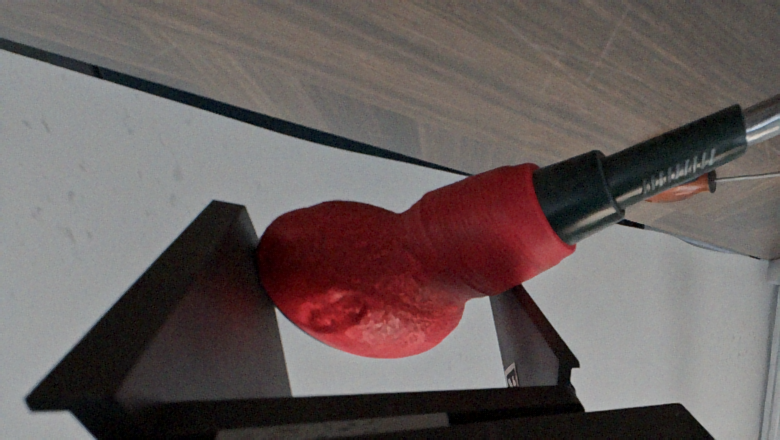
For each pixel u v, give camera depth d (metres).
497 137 0.252
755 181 0.296
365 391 0.334
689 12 0.147
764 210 0.359
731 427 0.645
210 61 0.192
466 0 0.147
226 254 0.061
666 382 0.526
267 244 0.072
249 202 0.262
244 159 0.256
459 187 0.070
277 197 0.271
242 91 0.217
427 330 0.089
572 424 0.057
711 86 0.189
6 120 0.198
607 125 0.229
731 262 0.545
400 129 0.249
